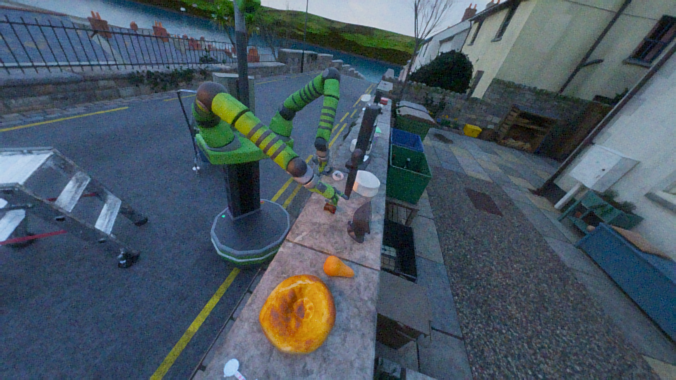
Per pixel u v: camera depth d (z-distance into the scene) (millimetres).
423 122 2969
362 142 1342
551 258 2525
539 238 2828
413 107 3445
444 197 3227
